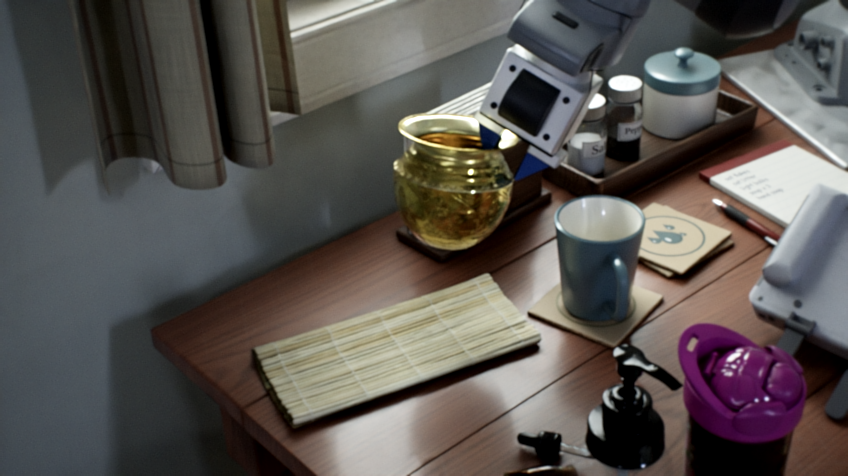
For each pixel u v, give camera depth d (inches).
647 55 64.25
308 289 46.51
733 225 49.22
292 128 49.78
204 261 49.49
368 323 43.87
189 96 37.93
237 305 45.80
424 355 42.28
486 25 54.14
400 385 40.90
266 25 42.61
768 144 54.81
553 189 52.18
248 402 41.03
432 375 41.30
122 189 45.42
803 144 54.68
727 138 54.81
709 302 44.84
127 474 51.37
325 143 51.34
